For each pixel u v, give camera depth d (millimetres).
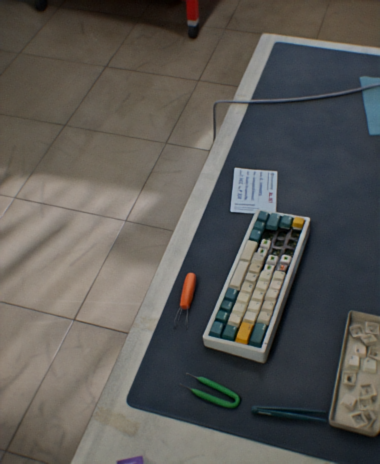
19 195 2216
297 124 1228
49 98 2583
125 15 2996
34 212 2159
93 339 1818
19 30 2936
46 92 2611
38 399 1698
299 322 928
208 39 2838
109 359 1773
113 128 2444
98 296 1917
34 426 1648
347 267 993
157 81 2639
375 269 989
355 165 1146
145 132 2422
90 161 2322
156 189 2216
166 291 977
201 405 847
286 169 1145
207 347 905
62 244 2060
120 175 2267
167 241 2054
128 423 836
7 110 2538
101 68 2713
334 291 963
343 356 886
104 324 1850
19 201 2196
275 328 910
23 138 2420
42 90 2621
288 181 1124
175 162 2305
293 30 2865
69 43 2850
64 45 2841
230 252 1020
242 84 1324
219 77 2644
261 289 933
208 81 2628
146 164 2302
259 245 1007
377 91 1286
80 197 2200
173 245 1038
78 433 1632
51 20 2987
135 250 2033
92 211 2154
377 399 843
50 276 1974
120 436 825
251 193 1104
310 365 881
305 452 800
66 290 1936
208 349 903
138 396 858
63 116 2502
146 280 1952
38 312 1885
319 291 964
